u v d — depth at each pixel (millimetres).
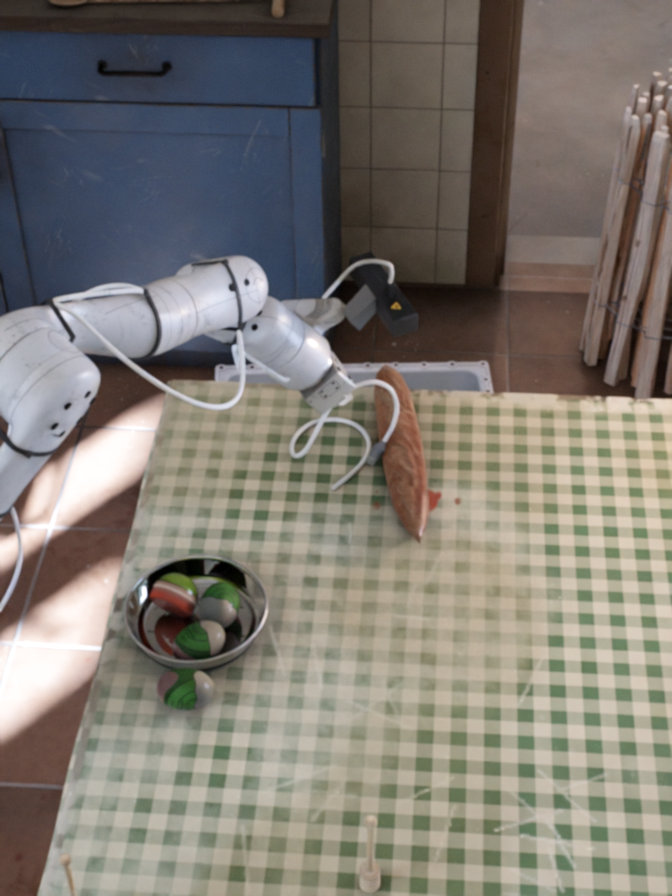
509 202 3748
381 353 3304
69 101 2797
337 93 3126
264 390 2028
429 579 1762
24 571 2830
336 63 3065
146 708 1628
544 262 3551
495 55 3079
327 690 1642
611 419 1970
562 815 1517
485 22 3032
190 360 3267
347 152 3277
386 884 1461
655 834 1498
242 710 1623
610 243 3050
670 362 3135
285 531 1826
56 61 2738
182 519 1845
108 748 1589
